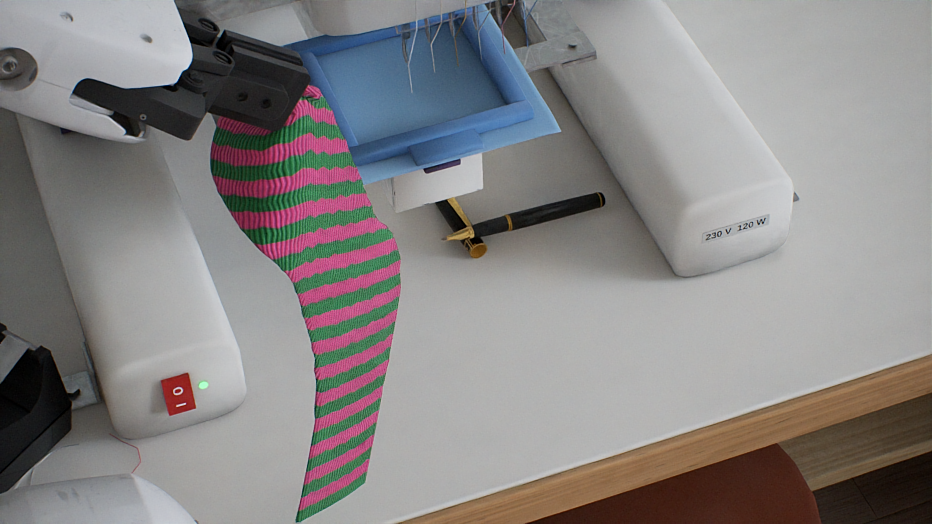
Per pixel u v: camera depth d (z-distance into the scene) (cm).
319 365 99.6
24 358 130.6
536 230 146.0
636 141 142.0
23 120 146.4
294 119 90.7
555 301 141.1
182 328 130.3
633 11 151.1
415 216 147.5
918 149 150.6
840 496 226.4
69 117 81.2
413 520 128.4
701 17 162.2
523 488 129.9
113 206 138.5
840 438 207.8
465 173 132.9
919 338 137.4
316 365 99.5
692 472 166.0
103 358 129.5
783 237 142.1
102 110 82.1
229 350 130.4
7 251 146.5
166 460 132.4
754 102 154.8
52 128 144.4
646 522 162.6
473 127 128.8
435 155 127.2
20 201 150.2
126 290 132.8
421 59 135.5
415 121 131.2
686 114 142.9
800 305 140.0
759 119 153.5
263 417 134.7
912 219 145.4
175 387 130.3
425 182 132.2
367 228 100.2
